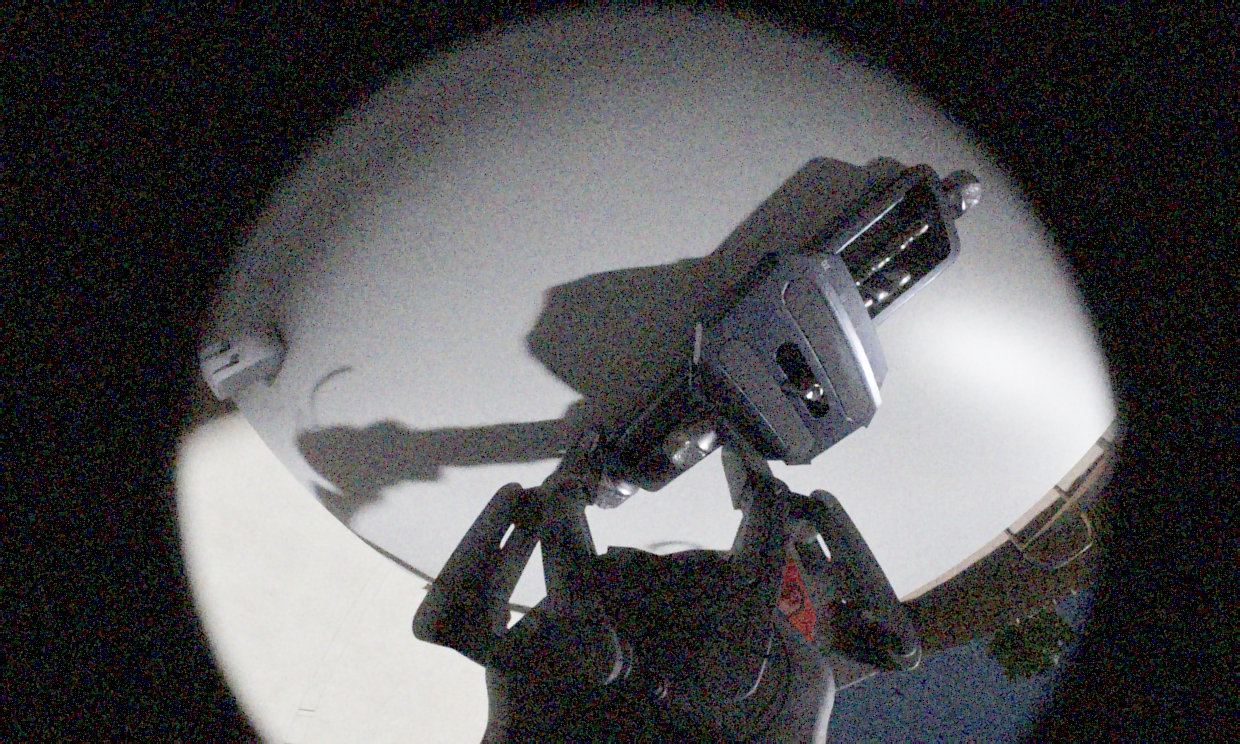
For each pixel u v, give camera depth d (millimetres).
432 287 71
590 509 172
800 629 155
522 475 154
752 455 85
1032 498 106
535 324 86
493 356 96
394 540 358
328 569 873
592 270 71
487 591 56
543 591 365
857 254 52
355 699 745
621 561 57
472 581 53
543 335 89
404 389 109
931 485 121
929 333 61
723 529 175
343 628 879
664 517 170
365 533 405
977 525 153
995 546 1707
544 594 379
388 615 1329
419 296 73
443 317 81
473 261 66
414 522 255
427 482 177
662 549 205
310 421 135
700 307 77
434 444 141
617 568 55
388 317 77
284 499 609
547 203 53
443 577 51
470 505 193
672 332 85
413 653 1492
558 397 110
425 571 504
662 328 85
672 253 65
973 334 51
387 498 220
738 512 159
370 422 130
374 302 70
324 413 126
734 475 93
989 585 2347
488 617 50
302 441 165
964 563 2073
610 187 50
